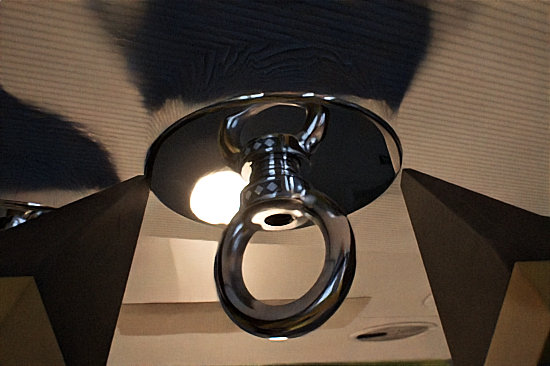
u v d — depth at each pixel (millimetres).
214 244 219
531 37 114
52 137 134
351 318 353
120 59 110
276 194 116
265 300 307
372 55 115
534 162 169
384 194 182
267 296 301
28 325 67
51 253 77
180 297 288
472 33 112
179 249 221
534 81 129
